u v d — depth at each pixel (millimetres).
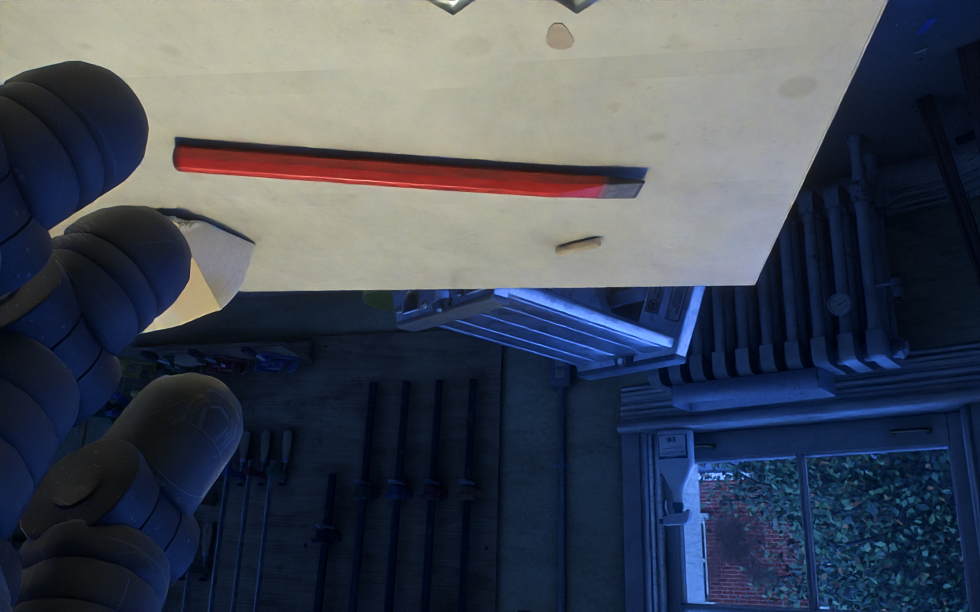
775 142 533
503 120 516
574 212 638
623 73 467
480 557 2683
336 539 2802
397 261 746
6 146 100
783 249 2268
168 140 556
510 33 437
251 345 2855
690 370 2337
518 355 2876
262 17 432
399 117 517
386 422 2899
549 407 2795
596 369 1474
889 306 2187
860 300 2234
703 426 2516
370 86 487
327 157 561
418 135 537
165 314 702
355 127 530
